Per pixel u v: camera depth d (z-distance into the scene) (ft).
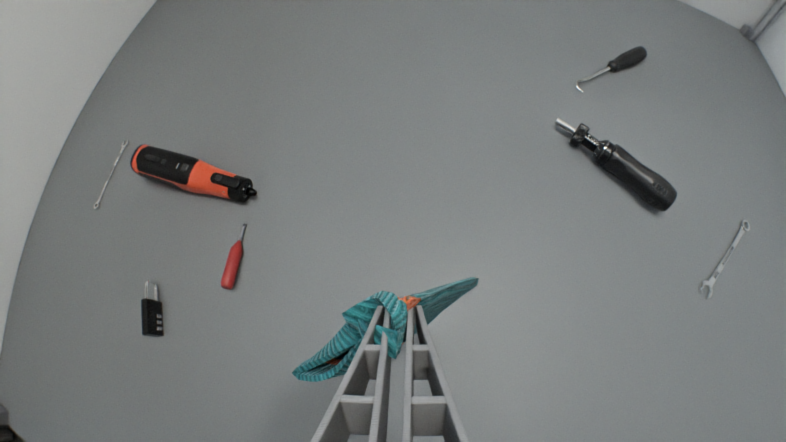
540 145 1.354
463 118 1.407
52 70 1.298
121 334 1.153
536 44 1.562
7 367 1.083
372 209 1.285
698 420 0.950
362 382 0.266
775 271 1.111
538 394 1.047
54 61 1.291
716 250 1.169
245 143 1.416
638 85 1.471
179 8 1.887
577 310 1.131
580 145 1.350
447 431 0.220
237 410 1.060
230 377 1.099
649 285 1.143
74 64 1.456
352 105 1.452
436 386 0.244
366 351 0.266
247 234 1.274
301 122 1.435
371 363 0.274
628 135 1.365
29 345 1.130
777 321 1.032
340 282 1.200
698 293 1.116
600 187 1.283
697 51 1.595
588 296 1.145
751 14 1.552
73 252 1.288
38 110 1.279
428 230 1.250
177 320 1.170
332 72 1.528
